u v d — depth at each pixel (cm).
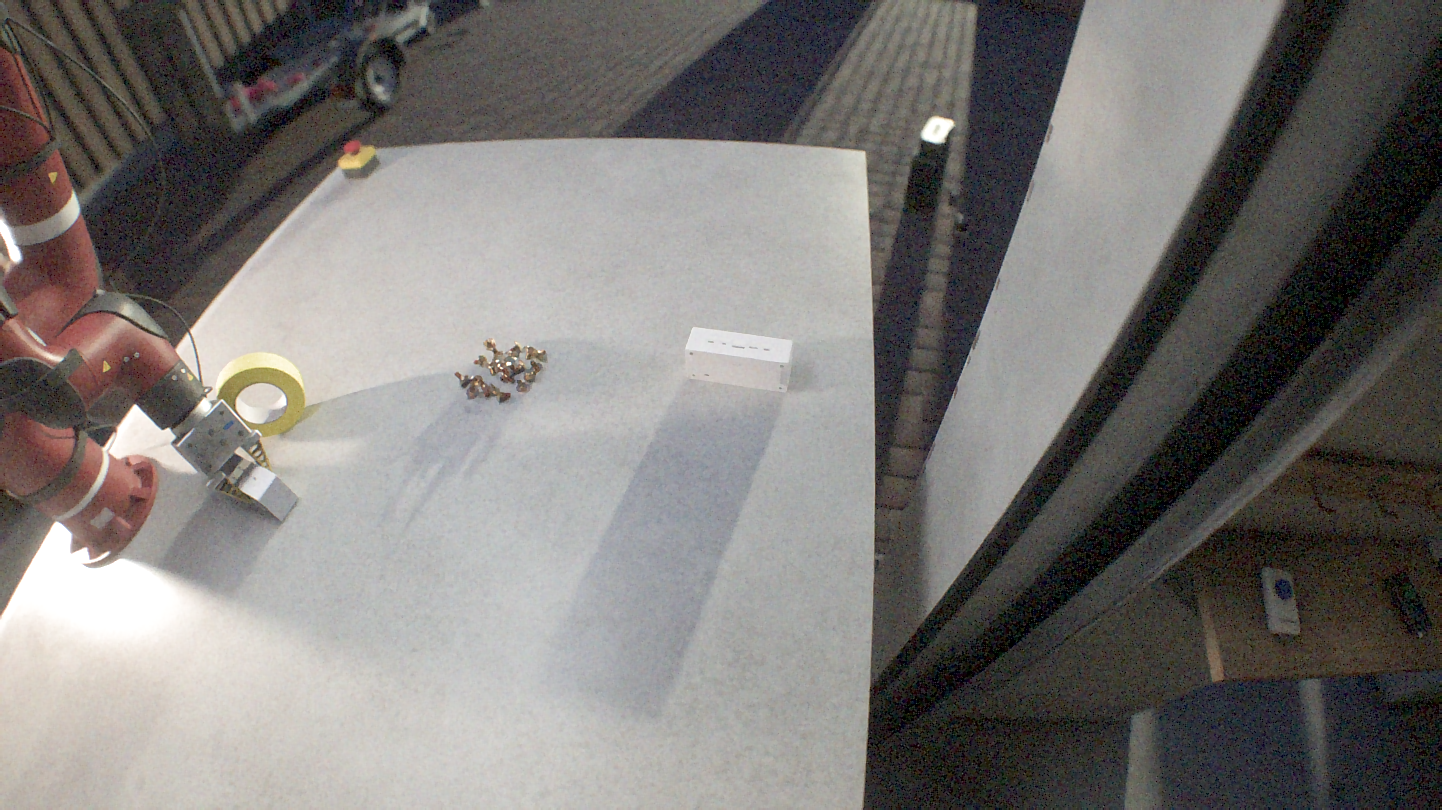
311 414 81.9
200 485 73.6
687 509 72.6
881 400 186.6
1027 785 117.4
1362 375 21.8
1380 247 20.6
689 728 57.0
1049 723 125.9
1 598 132.5
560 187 117.8
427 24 439.2
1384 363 20.6
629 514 72.2
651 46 385.7
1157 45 29.3
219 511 71.0
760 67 355.3
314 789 50.3
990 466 60.2
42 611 58.5
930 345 201.2
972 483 65.9
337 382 85.8
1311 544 49.8
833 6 452.5
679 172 120.0
